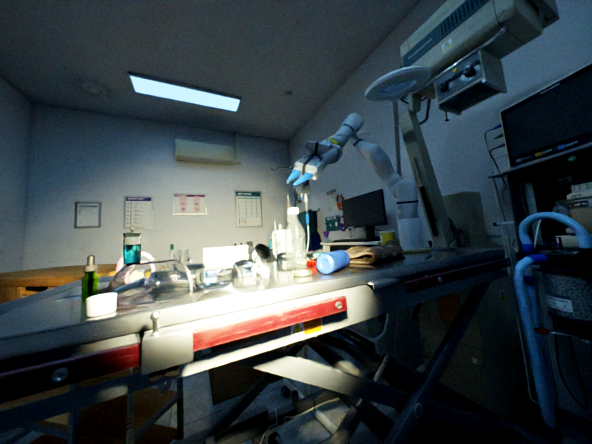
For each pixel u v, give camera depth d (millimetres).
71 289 599
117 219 2834
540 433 936
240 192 3594
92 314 331
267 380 920
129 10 1680
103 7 1647
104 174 2834
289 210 694
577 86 642
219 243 3353
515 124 800
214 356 340
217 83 2511
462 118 1502
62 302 452
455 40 882
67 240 2597
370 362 921
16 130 2359
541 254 605
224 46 2044
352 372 599
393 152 2016
